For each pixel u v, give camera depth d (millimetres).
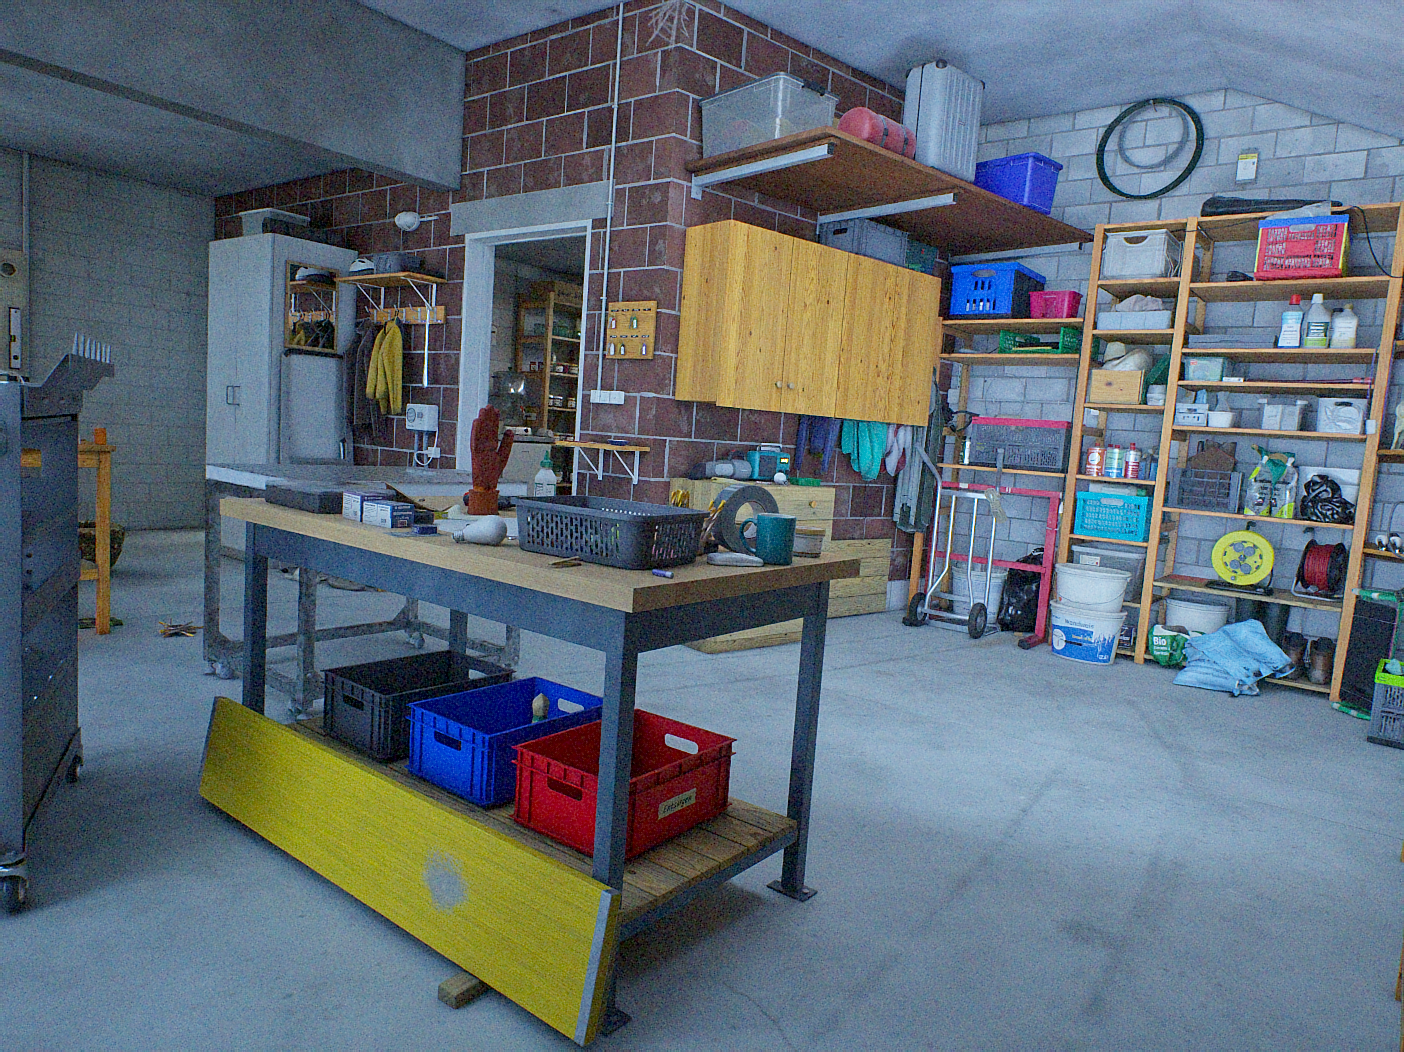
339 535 1957
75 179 6286
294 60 4381
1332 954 1993
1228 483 4563
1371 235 4525
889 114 5182
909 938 1934
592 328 4595
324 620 4408
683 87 4235
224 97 4156
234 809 2199
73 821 2186
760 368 4328
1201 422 4560
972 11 4224
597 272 4561
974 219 4832
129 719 2891
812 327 4523
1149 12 4114
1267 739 3565
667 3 4226
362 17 4621
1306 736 3645
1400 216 4034
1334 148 4605
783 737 3173
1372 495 4520
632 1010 1629
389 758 2220
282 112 4366
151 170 6303
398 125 4847
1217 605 4727
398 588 1908
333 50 4525
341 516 2100
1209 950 1973
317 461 5673
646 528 1609
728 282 4133
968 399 5801
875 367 4873
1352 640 4099
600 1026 1520
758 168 4004
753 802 2592
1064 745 3309
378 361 5387
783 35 4593
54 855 2022
